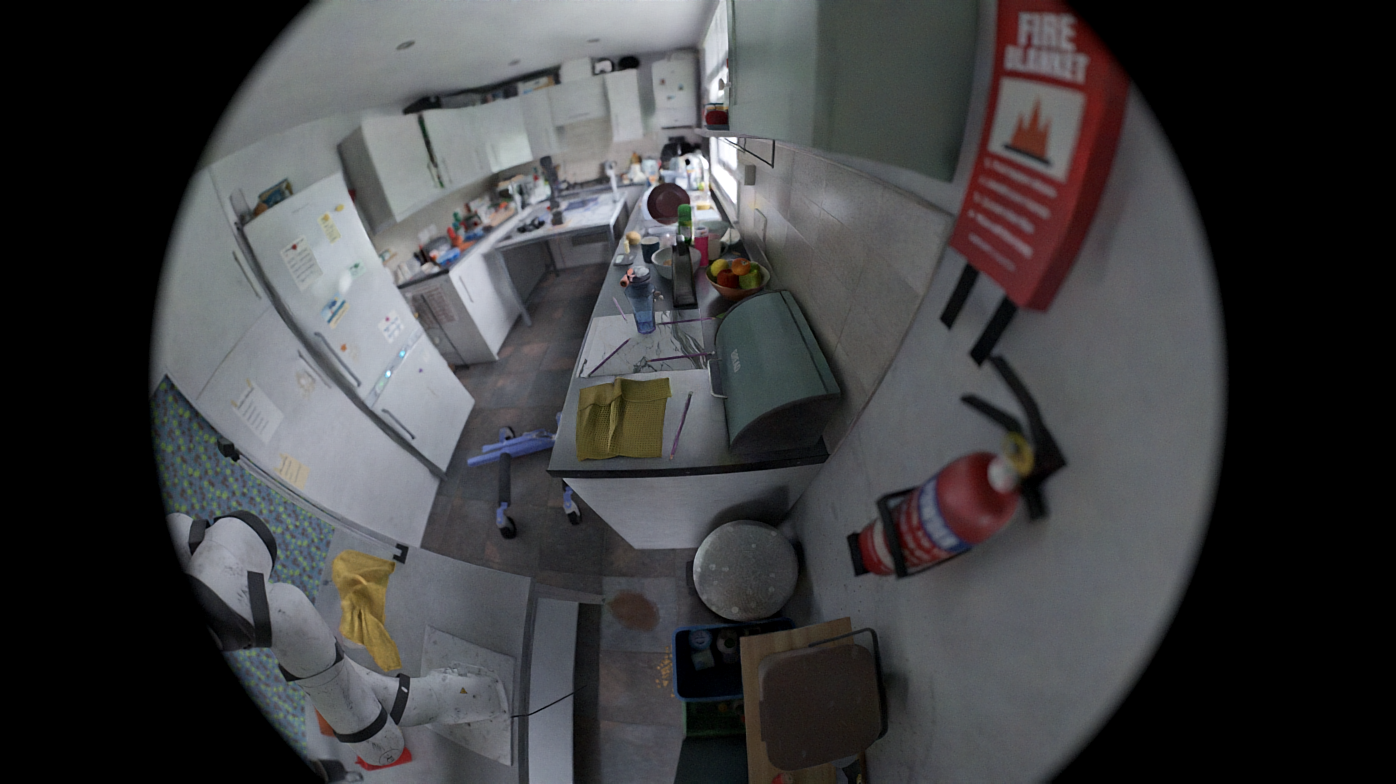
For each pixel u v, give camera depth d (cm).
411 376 126.7
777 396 52.2
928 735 14.1
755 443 58.1
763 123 30.3
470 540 126.6
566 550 127.2
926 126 16.5
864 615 40.0
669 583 117.1
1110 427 7.5
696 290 104.5
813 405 49.4
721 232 127.2
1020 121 7.7
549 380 205.4
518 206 216.9
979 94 11.5
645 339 87.2
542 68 175.8
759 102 29.6
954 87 12.5
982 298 20.5
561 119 219.3
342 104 51.8
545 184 269.6
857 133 18.6
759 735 30.5
